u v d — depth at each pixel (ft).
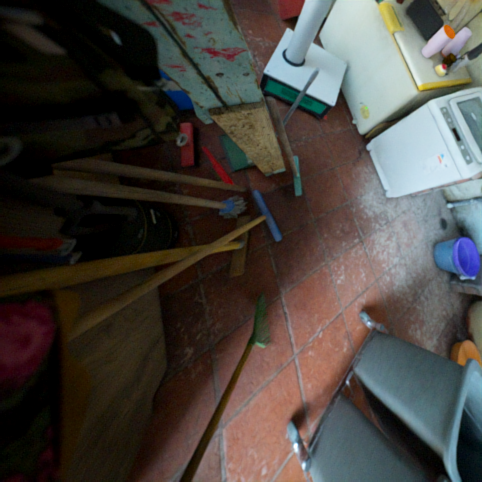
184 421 3.803
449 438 2.885
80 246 2.090
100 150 1.105
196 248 2.723
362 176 6.685
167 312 3.972
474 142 4.939
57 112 0.812
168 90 4.143
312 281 5.091
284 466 4.191
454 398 3.174
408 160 5.851
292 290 4.853
